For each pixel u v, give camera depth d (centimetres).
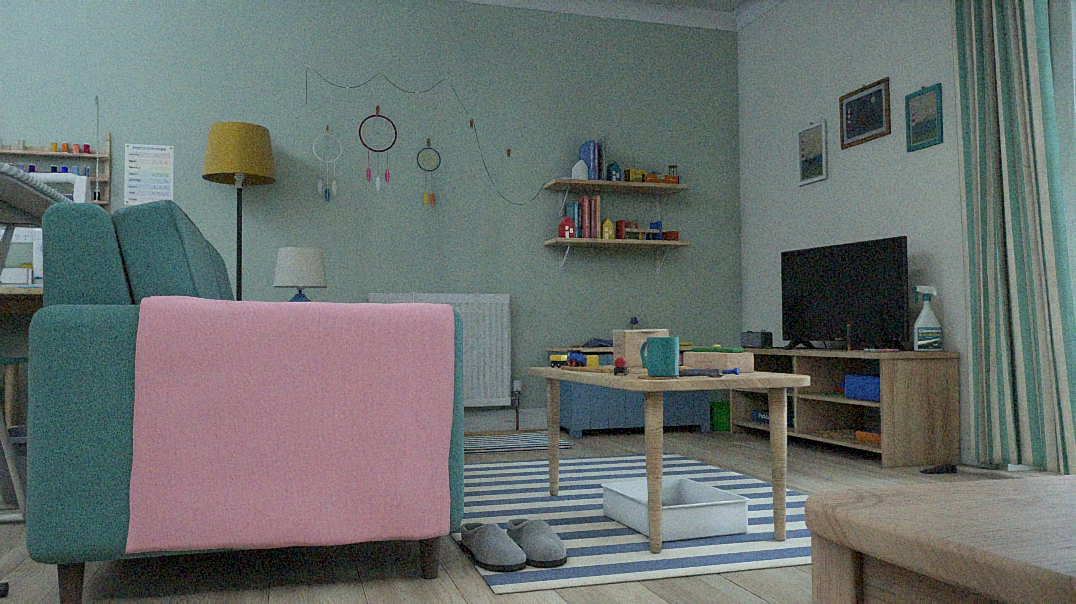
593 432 445.3
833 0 415.1
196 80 414.1
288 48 427.5
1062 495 43.2
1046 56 287.7
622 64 481.1
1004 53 303.3
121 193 402.4
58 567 160.6
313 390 168.8
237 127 386.7
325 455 168.5
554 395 270.3
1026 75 292.6
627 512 225.5
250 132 389.0
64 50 397.5
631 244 460.3
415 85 445.8
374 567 190.5
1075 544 33.3
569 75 471.4
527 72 464.3
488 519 236.9
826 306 380.1
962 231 321.4
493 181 456.4
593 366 267.0
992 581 31.6
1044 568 30.0
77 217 172.3
